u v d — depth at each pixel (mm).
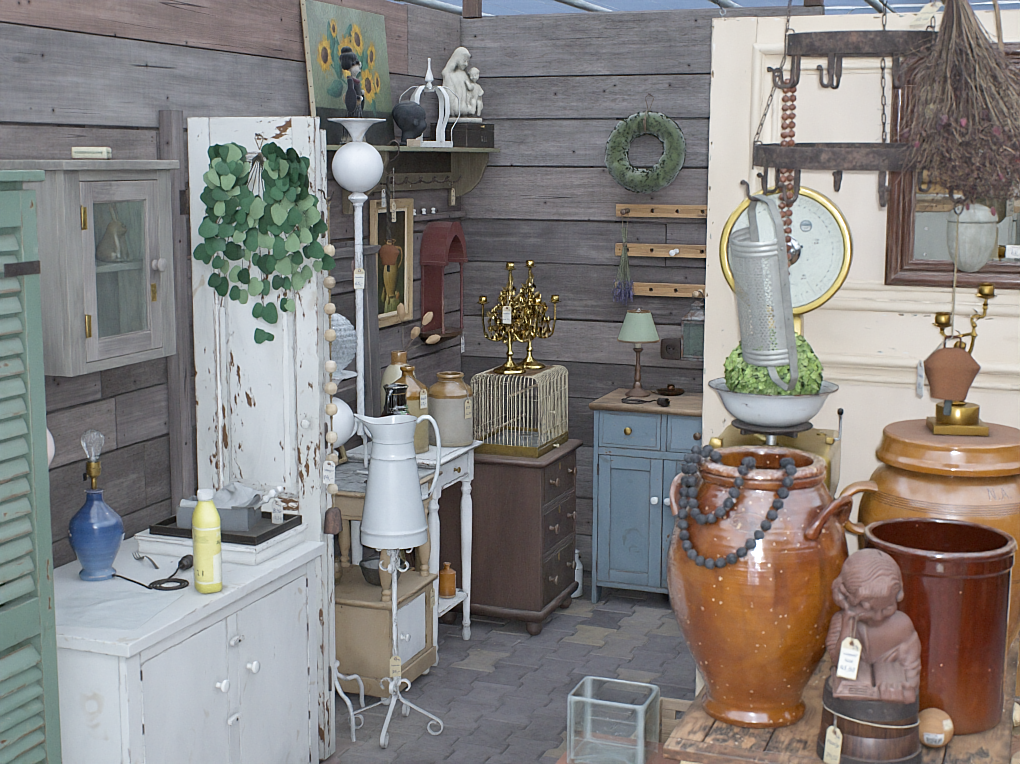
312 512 4102
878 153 2562
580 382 6037
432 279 5847
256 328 4086
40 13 3541
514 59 5941
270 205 3970
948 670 2552
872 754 2402
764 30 3360
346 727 4482
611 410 5578
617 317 5940
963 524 2740
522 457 5276
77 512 3592
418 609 4816
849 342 3391
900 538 2765
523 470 5251
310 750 3999
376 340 5287
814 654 2566
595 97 5840
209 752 3509
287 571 3778
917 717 2441
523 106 5955
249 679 3670
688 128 5723
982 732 2590
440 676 4928
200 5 4193
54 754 3118
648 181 5662
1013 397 3289
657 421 5536
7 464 2947
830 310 3396
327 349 4072
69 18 3645
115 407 3921
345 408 4314
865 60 3295
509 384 5642
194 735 3441
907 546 2771
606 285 5938
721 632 2536
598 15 5788
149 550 3851
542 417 5289
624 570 5681
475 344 6185
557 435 5469
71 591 3511
